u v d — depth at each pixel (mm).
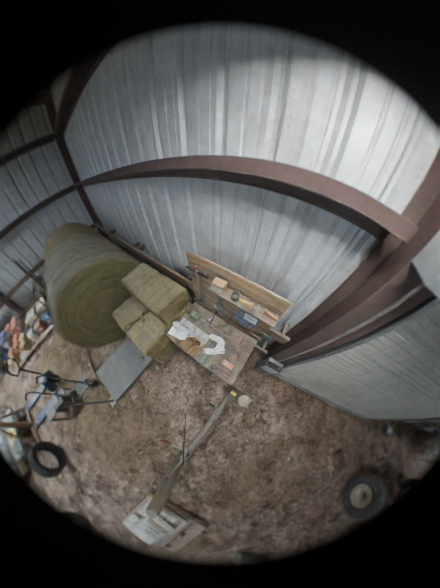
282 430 1495
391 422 1112
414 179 170
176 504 709
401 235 260
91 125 675
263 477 1041
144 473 978
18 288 1570
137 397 1718
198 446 1363
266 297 967
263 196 702
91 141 884
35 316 1880
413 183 183
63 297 1071
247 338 1598
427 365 321
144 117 529
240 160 445
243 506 729
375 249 467
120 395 1637
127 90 334
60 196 1821
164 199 1128
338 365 944
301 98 219
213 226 1060
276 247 874
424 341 320
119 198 1554
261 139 445
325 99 178
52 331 2110
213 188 804
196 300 1813
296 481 925
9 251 1195
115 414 1480
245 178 646
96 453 984
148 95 374
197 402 1777
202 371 2076
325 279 824
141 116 522
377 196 330
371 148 222
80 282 1208
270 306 1010
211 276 1203
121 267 1664
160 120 526
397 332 434
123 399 1656
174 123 525
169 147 685
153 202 1264
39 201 1434
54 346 1927
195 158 525
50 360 1725
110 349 2138
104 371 1821
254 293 1017
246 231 923
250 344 1554
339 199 349
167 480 611
